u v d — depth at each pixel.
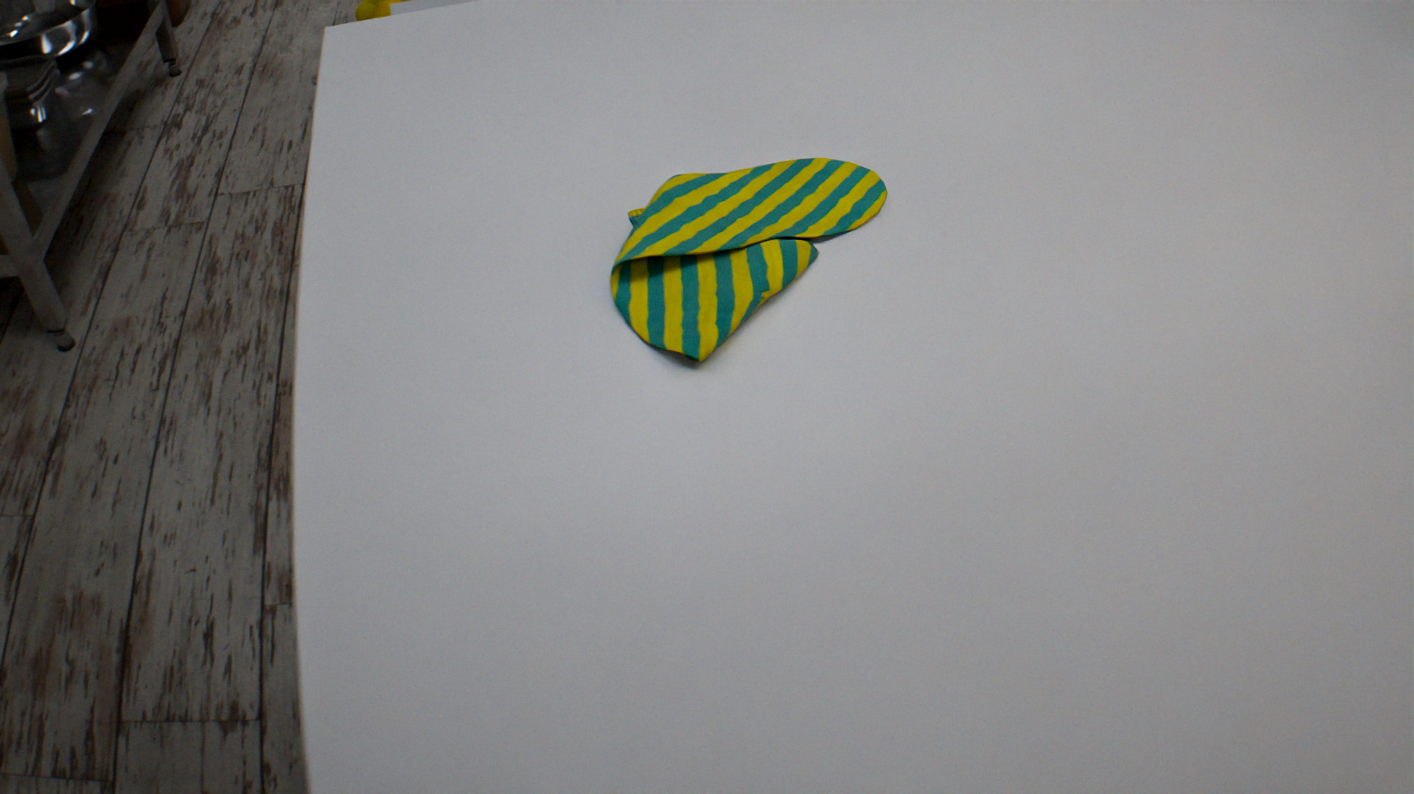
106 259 1.676
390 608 0.299
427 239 0.501
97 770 0.759
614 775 0.246
